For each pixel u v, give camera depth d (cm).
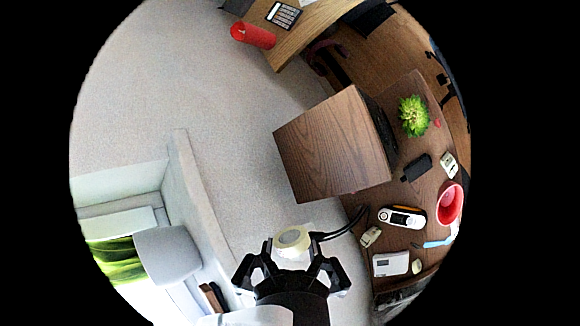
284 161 35.3
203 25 58.0
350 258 50.2
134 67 31.1
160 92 34.2
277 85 68.8
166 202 39.7
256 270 30.7
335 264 18.8
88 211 24.9
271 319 6.6
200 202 24.8
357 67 102.2
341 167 27.2
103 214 29.0
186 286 34.1
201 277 32.8
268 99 59.7
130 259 20.5
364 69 99.1
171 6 51.4
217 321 7.9
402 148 38.8
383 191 44.0
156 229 26.2
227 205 33.8
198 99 40.6
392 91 37.9
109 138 22.9
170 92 36.0
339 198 54.6
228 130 42.5
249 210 36.4
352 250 52.7
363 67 99.2
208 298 22.6
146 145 28.0
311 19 48.1
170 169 30.6
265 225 37.1
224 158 38.3
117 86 26.6
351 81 105.5
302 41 52.8
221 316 8.3
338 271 17.5
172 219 38.5
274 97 62.8
